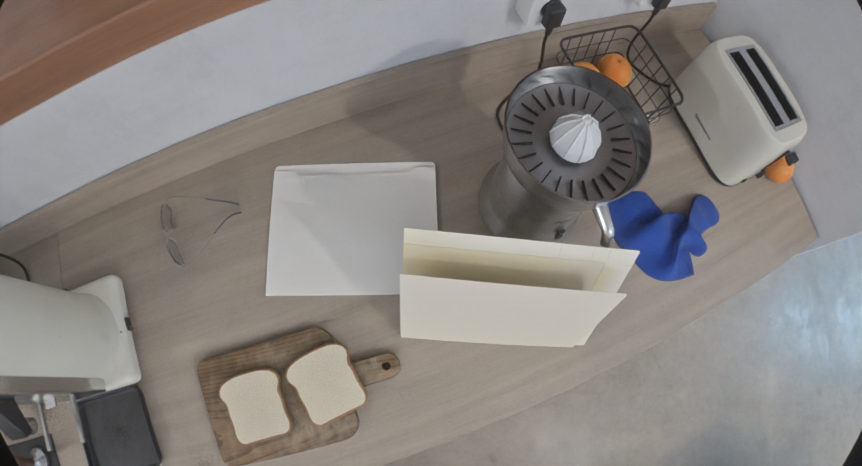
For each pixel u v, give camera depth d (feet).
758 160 2.204
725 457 4.746
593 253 1.759
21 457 1.694
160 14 0.763
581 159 1.671
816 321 5.354
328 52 2.106
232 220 2.415
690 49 2.965
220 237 2.382
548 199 1.651
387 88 2.512
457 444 4.812
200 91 1.964
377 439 2.096
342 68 2.270
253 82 2.081
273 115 2.321
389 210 2.447
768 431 4.842
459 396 2.179
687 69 2.521
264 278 2.324
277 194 2.452
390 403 2.156
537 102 1.798
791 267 5.616
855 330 5.312
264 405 2.018
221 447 1.980
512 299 1.793
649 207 2.490
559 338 2.156
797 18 2.181
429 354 2.240
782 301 5.444
